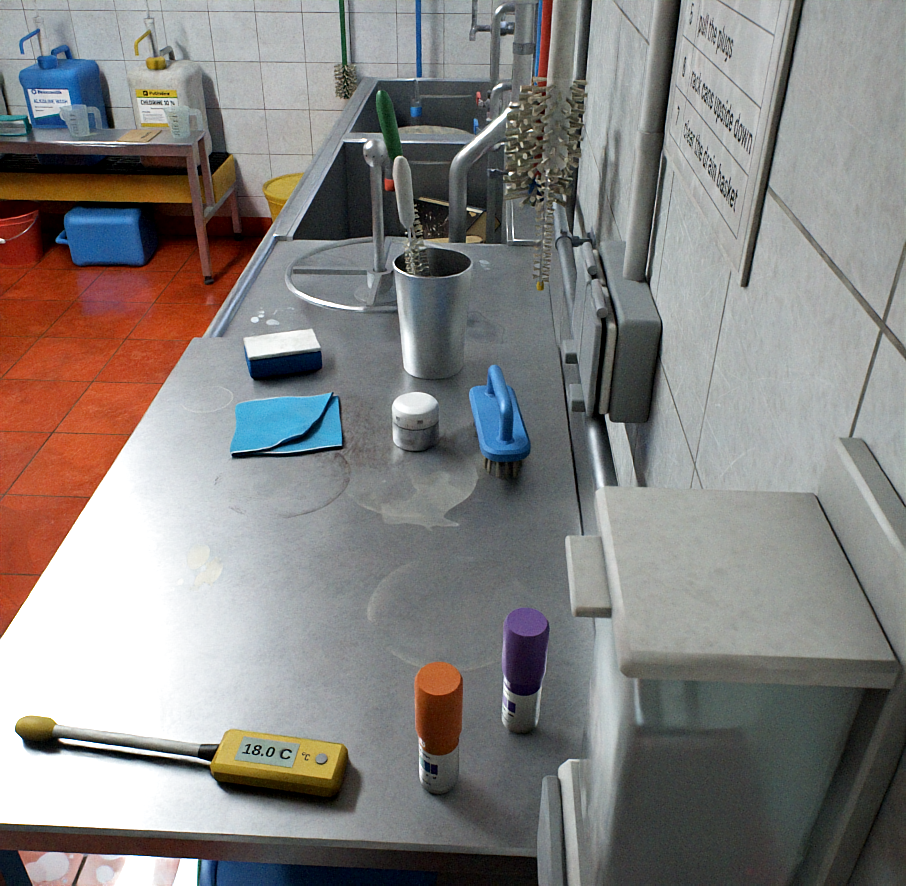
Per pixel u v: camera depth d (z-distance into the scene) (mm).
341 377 1354
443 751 720
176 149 3538
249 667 867
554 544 1024
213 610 933
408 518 1064
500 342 1528
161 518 1064
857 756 304
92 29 3867
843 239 360
